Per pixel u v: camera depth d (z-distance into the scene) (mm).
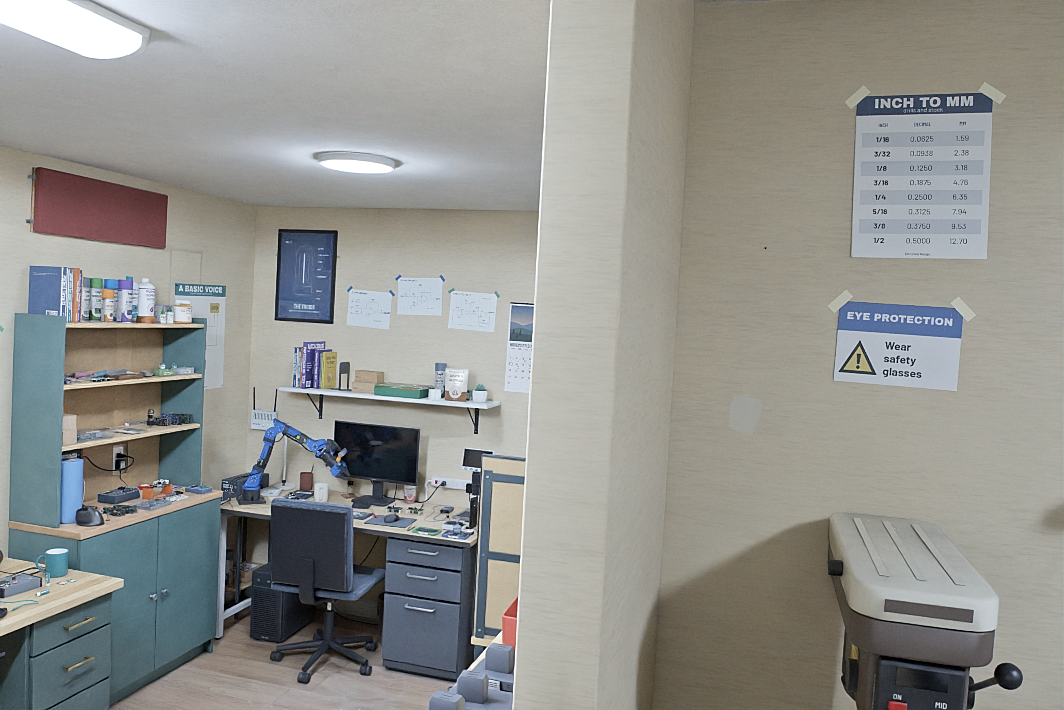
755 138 1471
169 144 3160
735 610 1495
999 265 1367
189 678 3981
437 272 4771
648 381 1190
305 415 5022
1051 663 1355
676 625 1524
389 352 4862
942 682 986
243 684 3955
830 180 1437
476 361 4715
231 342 4928
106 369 3959
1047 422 1351
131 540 3657
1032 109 1348
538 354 944
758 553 1482
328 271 4951
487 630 2518
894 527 1317
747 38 1471
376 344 4884
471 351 4723
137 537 3693
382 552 4898
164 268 4335
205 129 2844
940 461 1397
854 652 1158
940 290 1392
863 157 1421
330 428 4977
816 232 1445
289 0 1582
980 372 1378
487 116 2449
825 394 1446
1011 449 1367
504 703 1213
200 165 3630
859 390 1431
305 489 4906
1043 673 1358
